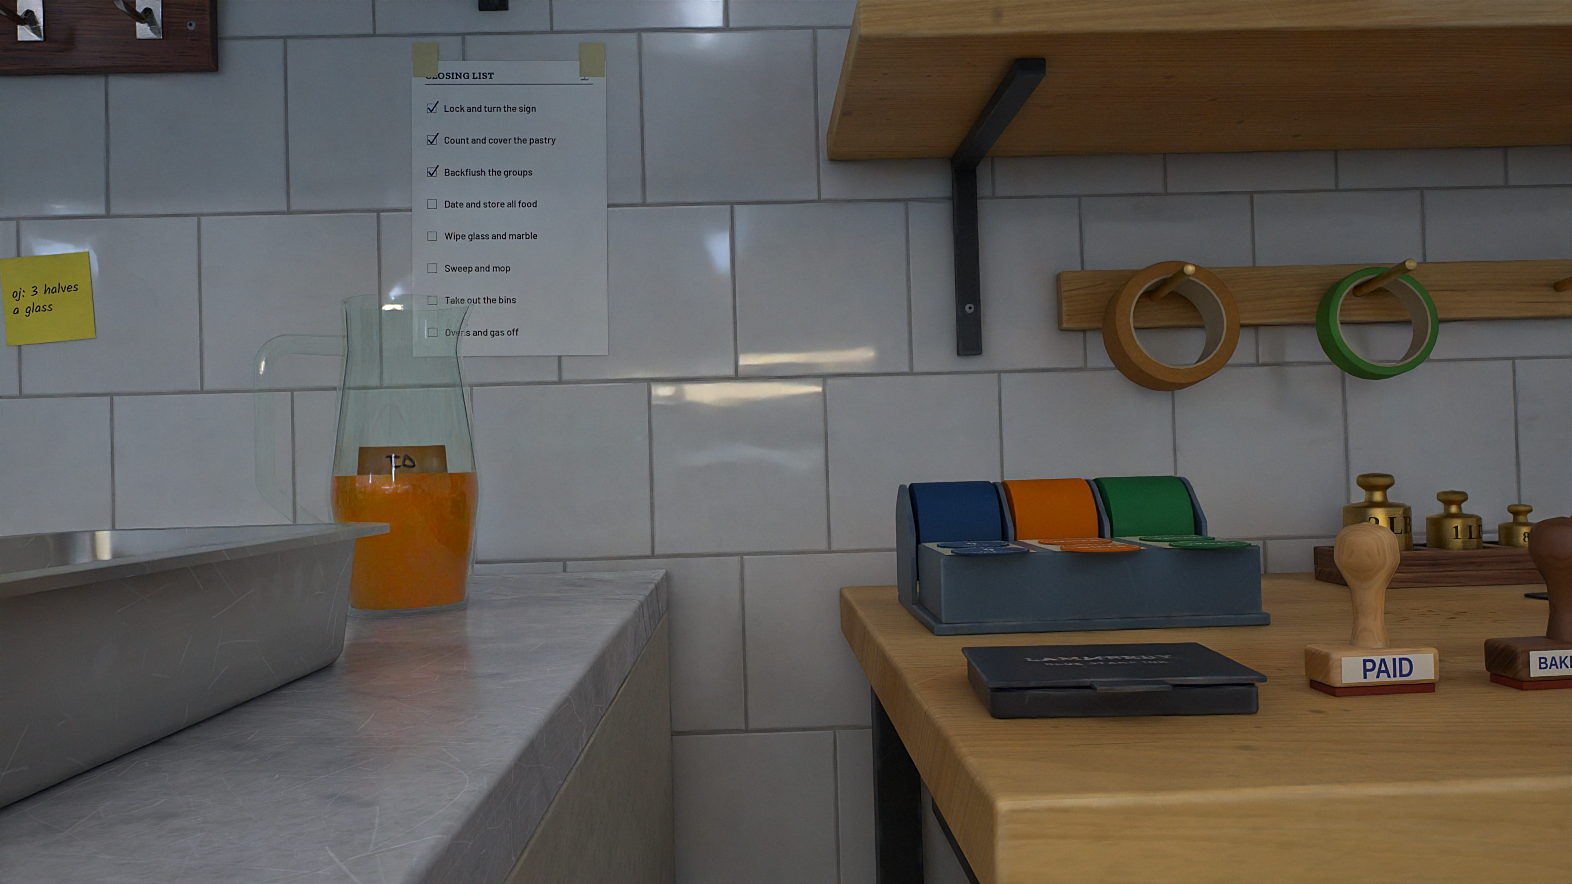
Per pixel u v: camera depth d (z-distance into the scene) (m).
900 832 0.888
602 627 0.605
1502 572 0.831
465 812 0.284
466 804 0.289
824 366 0.957
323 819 0.279
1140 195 0.967
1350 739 0.403
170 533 0.532
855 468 0.956
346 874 0.240
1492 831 0.348
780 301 0.957
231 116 0.947
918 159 0.962
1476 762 0.369
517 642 0.560
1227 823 0.345
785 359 0.956
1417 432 0.969
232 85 0.948
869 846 0.950
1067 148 0.939
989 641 0.641
